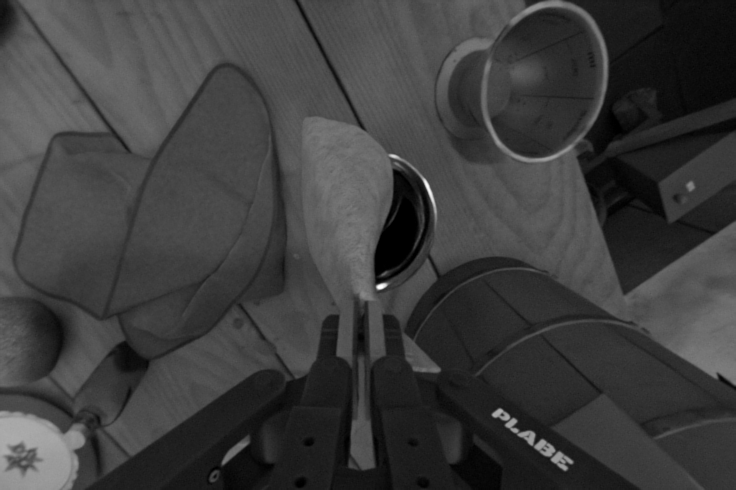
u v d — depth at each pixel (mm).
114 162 322
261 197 342
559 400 217
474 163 378
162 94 328
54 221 343
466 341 306
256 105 334
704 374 225
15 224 344
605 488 77
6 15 300
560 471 81
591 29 244
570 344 249
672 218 833
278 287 371
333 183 206
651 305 935
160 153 329
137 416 413
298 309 400
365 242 174
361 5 327
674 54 1144
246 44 325
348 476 82
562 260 420
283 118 345
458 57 341
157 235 343
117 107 327
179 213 341
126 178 323
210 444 88
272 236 348
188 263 352
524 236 407
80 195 342
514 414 95
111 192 342
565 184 395
